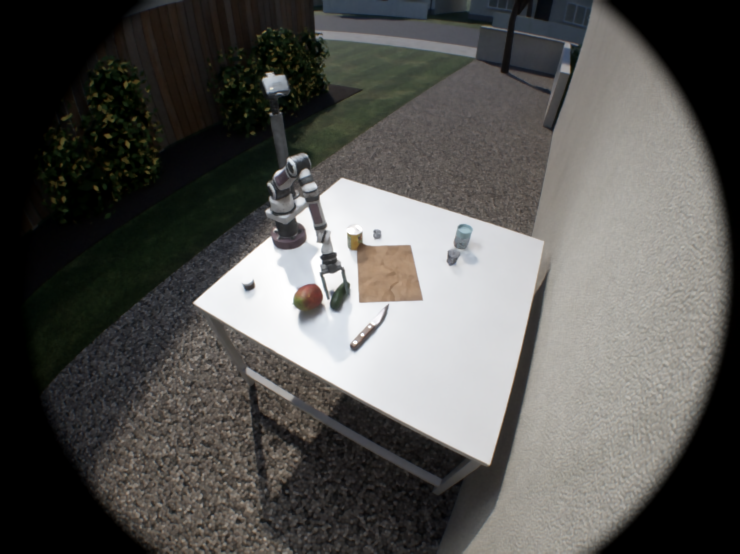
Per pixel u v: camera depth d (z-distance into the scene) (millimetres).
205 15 3757
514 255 1520
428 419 974
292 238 1489
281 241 1480
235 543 1293
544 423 831
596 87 1902
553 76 7984
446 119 4998
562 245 1488
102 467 1450
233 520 1364
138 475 1457
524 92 6486
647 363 475
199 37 3842
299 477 1524
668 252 525
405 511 1428
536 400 984
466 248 1547
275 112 1209
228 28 4161
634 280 633
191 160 3846
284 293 1319
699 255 420
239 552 1267
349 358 1117
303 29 5456
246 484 1485
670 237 533
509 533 698
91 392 1749
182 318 2183
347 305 1282
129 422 1650
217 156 3914
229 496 1439
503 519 783
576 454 582
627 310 619
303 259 1465
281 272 1404
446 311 1273
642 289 584
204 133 4457
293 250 1507
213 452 1582
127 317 2166
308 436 1671
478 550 833
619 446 453
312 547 1308
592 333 760
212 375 1894
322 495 1470
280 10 4816
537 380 1064
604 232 940
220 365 1944
